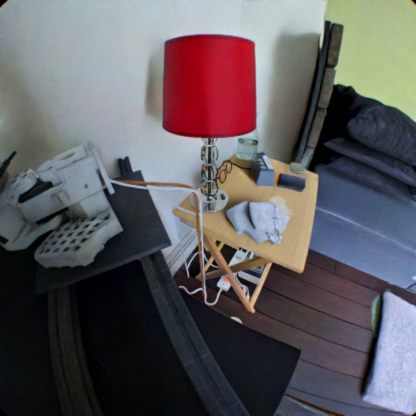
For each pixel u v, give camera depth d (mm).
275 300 806
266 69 649
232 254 1020
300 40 487
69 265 116
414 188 417
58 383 57
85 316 112
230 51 190
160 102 434
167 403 73
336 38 319
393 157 447
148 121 430
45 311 107
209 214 465
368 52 1178
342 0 897
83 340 97
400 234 551
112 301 125
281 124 792
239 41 183
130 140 406
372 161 466
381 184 482
